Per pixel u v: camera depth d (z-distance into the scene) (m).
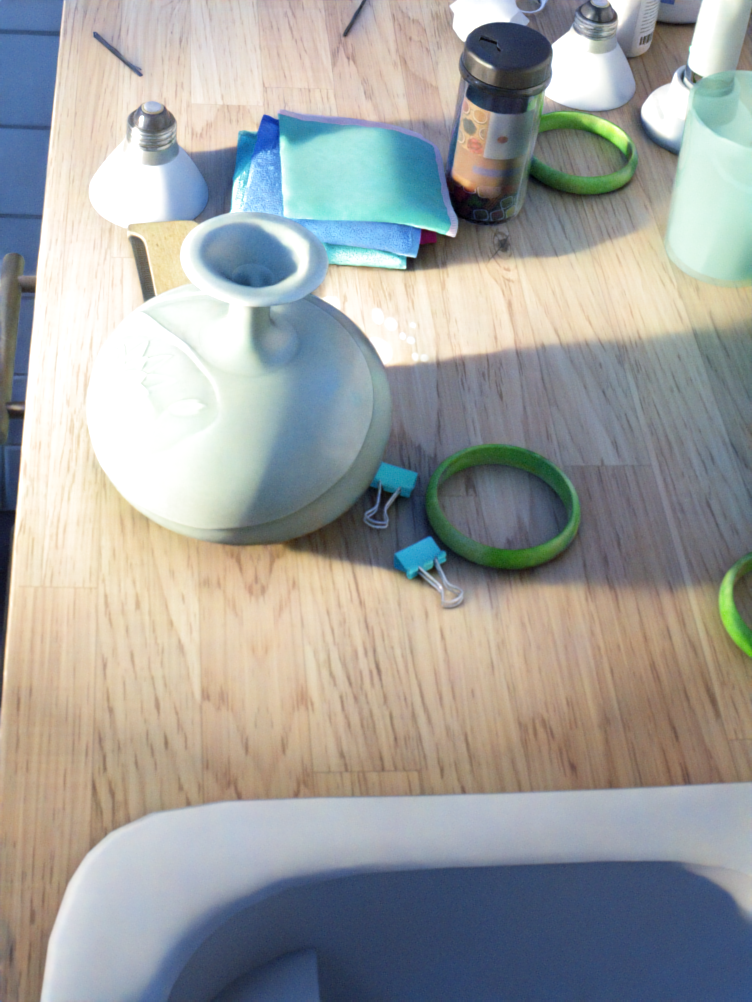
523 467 0.799
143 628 0.706
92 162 0.963
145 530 0.750
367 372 0.743
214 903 0.592
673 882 0.628
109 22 1.081
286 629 0.712
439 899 0.623
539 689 0.697
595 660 0.711
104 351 0.756
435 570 0.746
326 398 0.721
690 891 0.629
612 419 0.833
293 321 0.751
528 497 0.786
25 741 0.654
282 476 0.701
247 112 1.016
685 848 0.625
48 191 0.939
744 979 0.636
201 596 0.723
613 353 0.872
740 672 0.711
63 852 0.615
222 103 1.021
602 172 0.998
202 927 0.584
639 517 0.781
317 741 0.667
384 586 0.736
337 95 1.038
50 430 0.794
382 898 0.618
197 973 0.584
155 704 0.675
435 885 0.619
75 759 0.649
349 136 0.954
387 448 0.805
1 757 0.647
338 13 1.113
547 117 1.021
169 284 0.873
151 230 0.906
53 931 0.579
